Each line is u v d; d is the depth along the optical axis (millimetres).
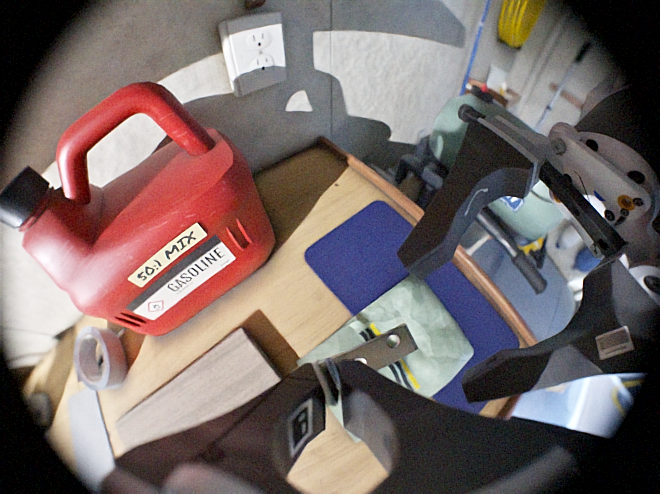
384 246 307
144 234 131
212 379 201
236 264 240
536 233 307
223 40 154
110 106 75
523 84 757
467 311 254
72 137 63
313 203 349
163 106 112
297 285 282
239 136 307
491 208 369
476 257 1311
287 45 223
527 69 653
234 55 174
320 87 326
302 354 238
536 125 871
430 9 246
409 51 347
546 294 1113
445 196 82
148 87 92
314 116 375
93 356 176
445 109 363
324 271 289
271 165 402
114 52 82
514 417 218
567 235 918
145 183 155
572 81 448
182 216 147
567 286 1115
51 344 168
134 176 159
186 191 150
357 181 374
